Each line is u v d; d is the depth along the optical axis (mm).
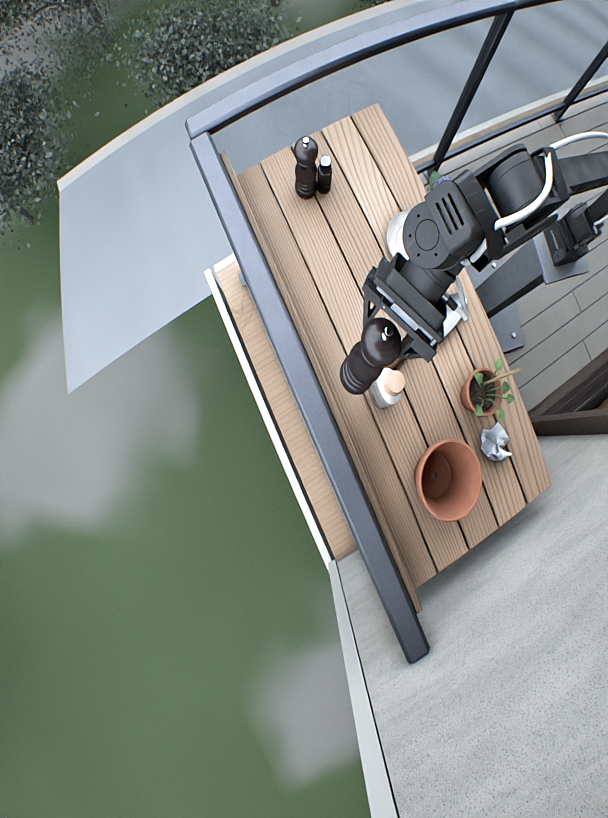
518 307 1629
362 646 876
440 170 1668
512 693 493
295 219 906
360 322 891
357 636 933
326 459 728
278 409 1613
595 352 1620
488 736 452
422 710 577
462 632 704
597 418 1044
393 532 862
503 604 699
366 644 874
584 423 1115
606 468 865
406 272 449
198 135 776
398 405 880
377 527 723
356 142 921
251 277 749
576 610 549
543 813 308
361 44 787
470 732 478
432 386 883
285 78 779
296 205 909
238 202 763
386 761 516
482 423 879
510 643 591
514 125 1573
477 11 802
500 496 868
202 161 765
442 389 883
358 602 1112
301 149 762
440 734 508
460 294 473
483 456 874
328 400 780
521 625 612
